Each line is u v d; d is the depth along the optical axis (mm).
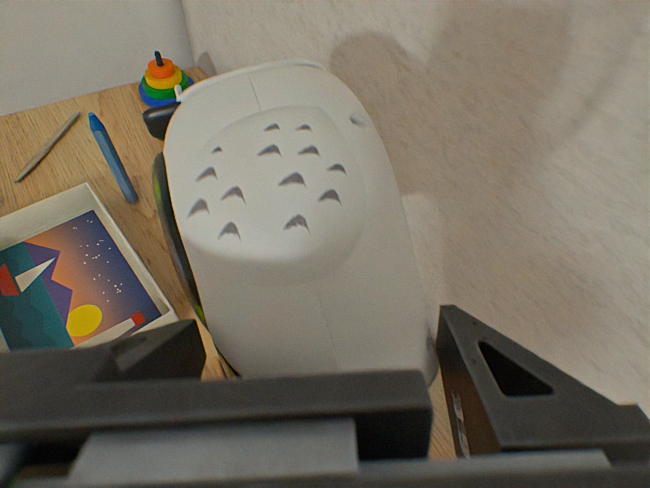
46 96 648
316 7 345
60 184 477
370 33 300
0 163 490
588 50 181
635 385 232
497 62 222
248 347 101
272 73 118
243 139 104
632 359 227
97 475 55
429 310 395
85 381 66
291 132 104
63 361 70
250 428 59
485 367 95
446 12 236
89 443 59
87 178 485
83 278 402
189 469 55
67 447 67
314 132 105
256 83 116
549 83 202
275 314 99
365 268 102
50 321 373
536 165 228
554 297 256
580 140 201
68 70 639
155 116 125
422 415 60
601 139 192
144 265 419
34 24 574
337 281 100
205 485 54
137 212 460
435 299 377
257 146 102
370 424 60
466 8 224
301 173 100
